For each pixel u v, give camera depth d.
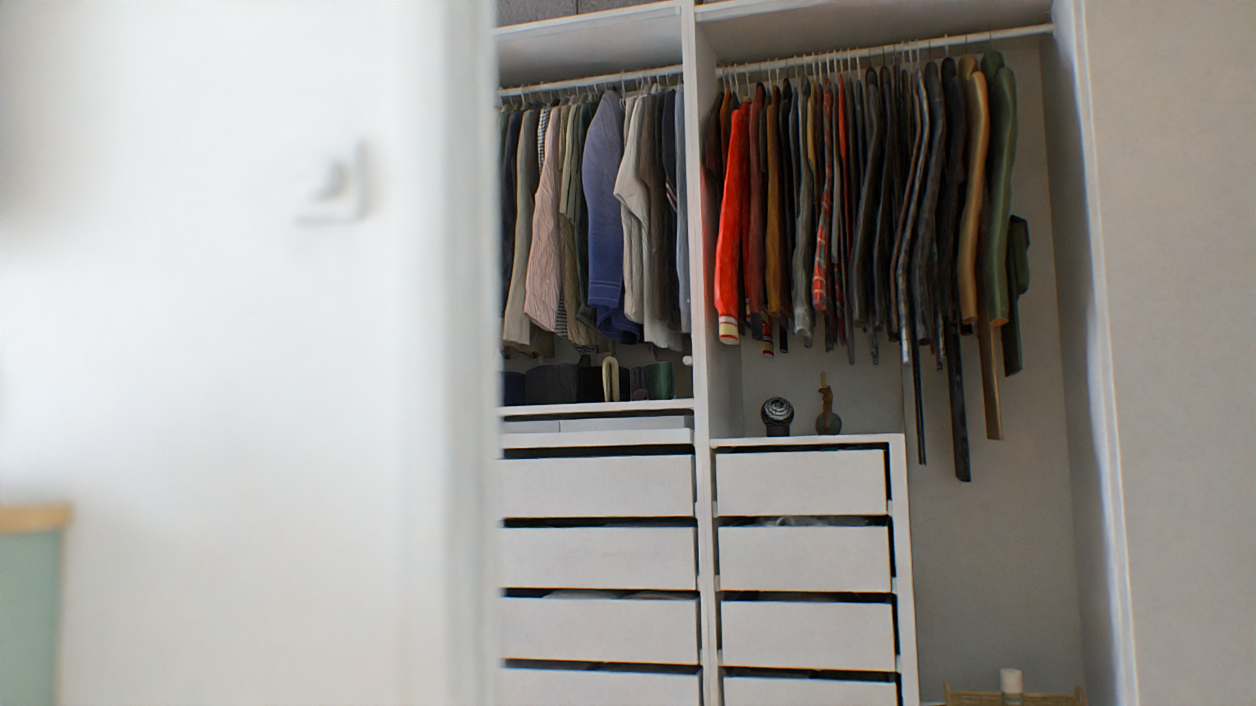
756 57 2.929
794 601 2.465
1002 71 2.422
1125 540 2.187
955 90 2.439
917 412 2.539
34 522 0.986
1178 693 2.130
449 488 0.910
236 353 0.996
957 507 2.850
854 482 2.387
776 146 2.633
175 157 1.041
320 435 0.960
